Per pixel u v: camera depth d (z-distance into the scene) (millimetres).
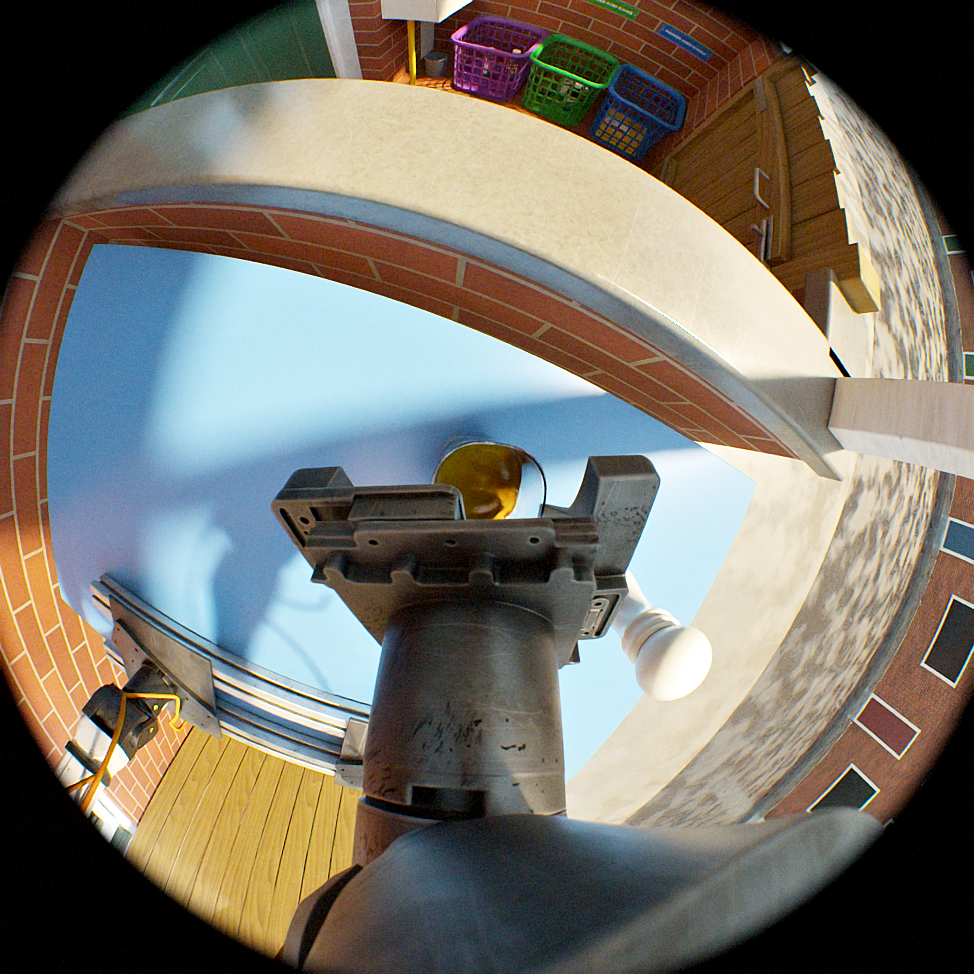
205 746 912
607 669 410
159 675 256
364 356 290
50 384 243
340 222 235
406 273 336
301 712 316
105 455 250
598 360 414
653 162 914
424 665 74
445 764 55
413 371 299
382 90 140
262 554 312
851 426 229
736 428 401
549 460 336
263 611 325
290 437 294
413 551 82
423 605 87
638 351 325
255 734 322
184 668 277
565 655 118
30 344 159
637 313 220
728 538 396
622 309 225
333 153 153
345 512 93
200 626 316
